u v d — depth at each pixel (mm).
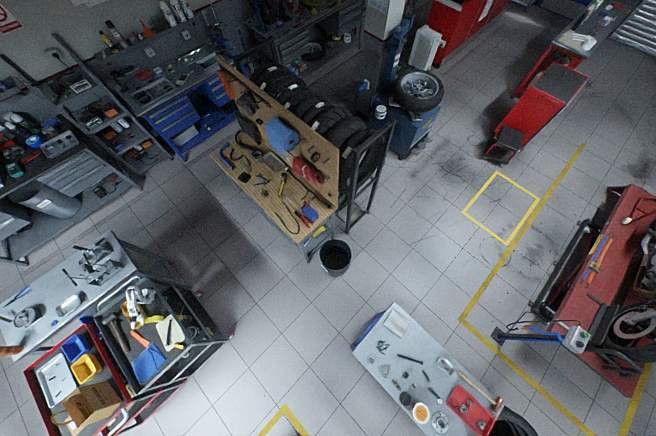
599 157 3594
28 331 1790
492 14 4561
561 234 3086
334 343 2567
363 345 1758
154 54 2937
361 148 1678
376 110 3064
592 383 2425
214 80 3066
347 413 2320
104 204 3247
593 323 2174
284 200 2275
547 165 3531
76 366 1738
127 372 1744
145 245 3011
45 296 1893
